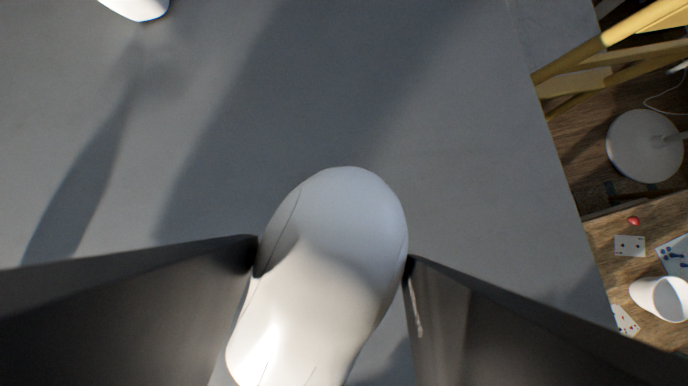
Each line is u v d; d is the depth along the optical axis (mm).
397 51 374
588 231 704
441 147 363
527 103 373
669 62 601
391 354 336
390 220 95
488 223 355
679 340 684
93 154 349
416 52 375
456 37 379
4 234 336
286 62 368
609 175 1183
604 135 1200
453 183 359
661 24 377
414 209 354
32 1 366
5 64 357
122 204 344
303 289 87
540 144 367
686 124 1217
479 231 354
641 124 1171
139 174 348
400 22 379
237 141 356
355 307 89
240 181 351
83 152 348
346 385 331
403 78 371
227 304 83
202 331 66
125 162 349
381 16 379
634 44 1247
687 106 1225
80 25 365
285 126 359
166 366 52
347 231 88
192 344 62
